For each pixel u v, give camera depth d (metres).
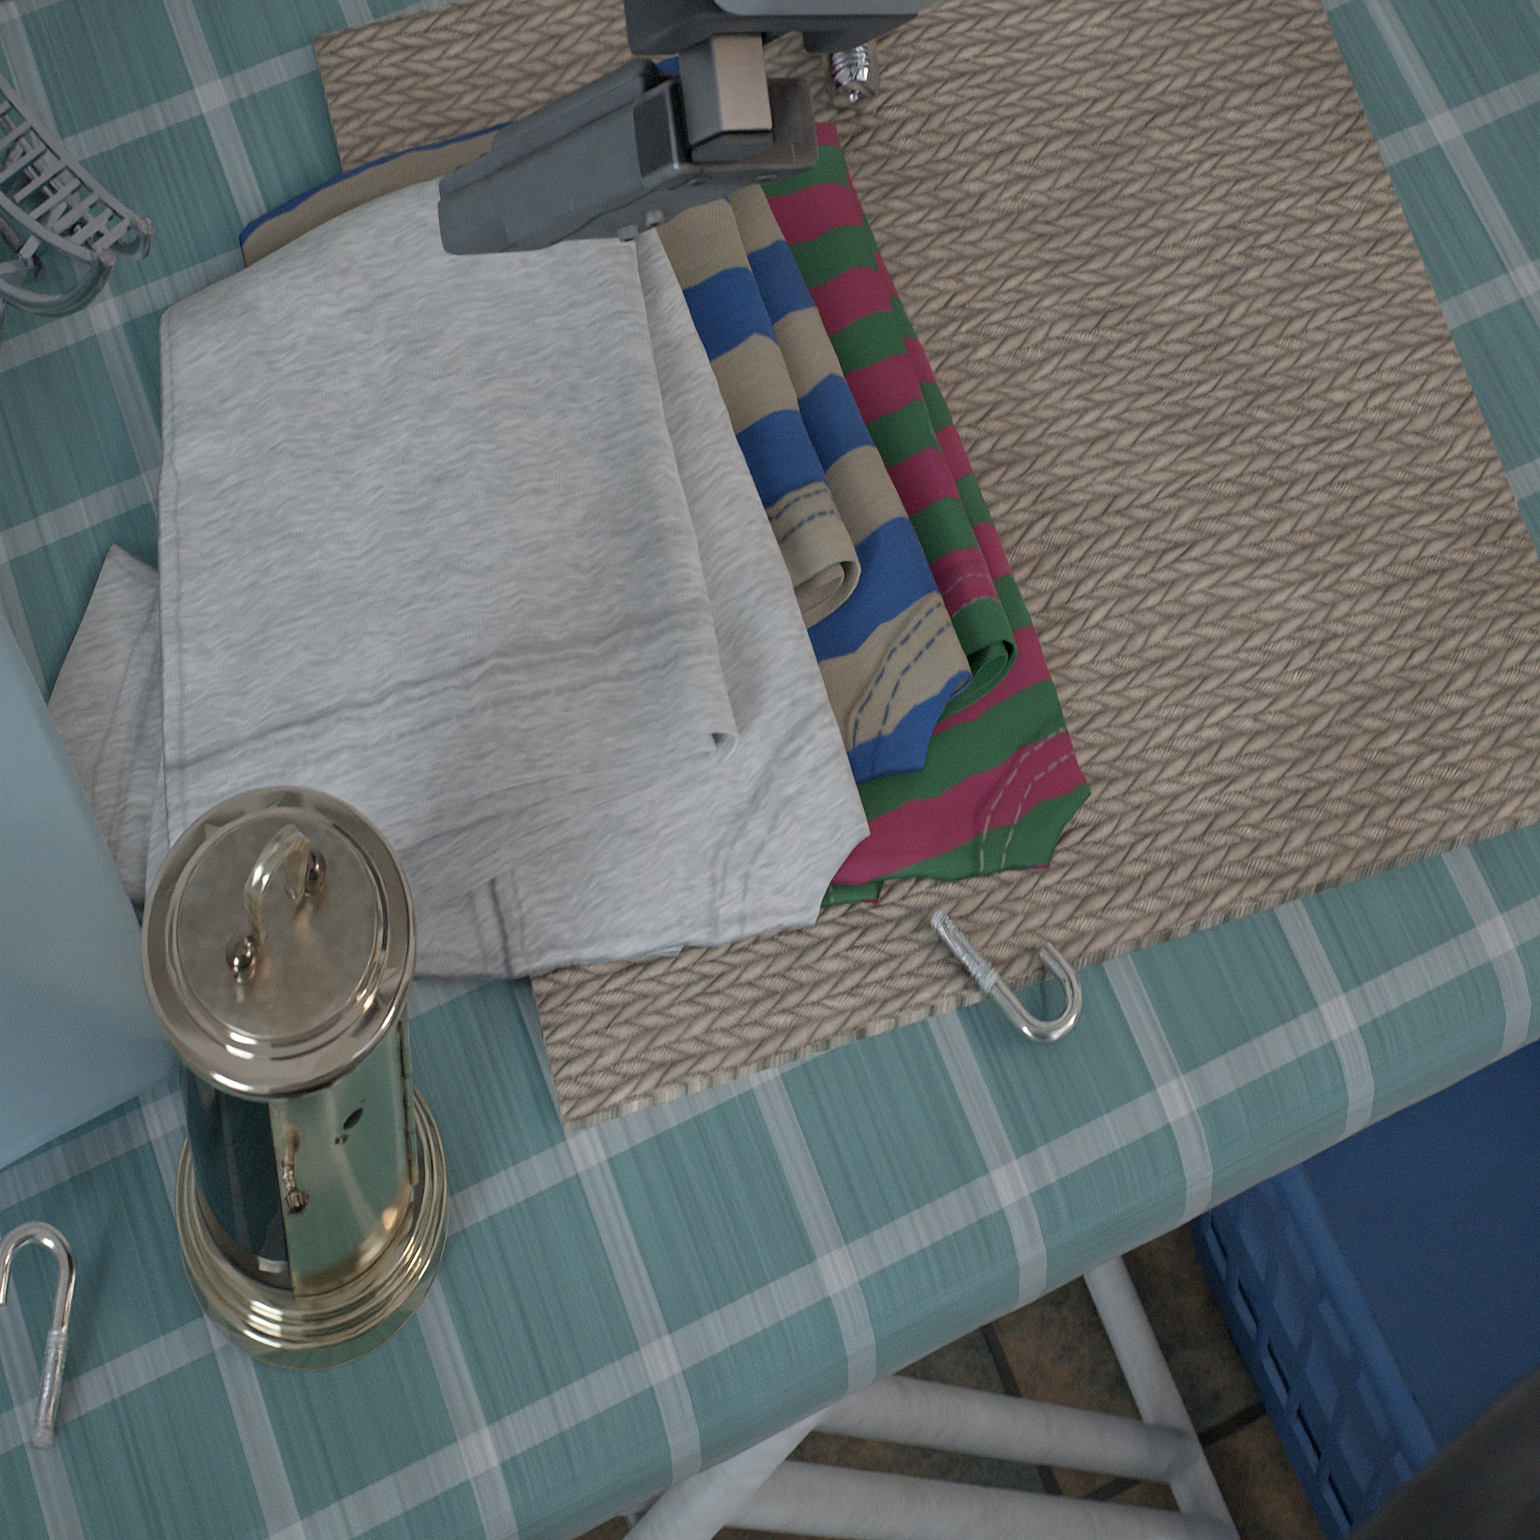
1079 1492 1.613
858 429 0.760
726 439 0.747
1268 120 0.829
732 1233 0.701
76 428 0.777
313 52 0.827
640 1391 0.686
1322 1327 1.504
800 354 0.769
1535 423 0.799
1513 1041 0.746
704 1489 1.122
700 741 0.718
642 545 0.731
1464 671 0.764
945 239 0.808
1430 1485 0.216
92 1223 0.694
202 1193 0.666
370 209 0.775
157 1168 0.700
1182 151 0.823
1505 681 0.763
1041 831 0.736
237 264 0.799
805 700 0.725
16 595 0.757
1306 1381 1.559
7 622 0.754
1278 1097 0.723
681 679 0.718
